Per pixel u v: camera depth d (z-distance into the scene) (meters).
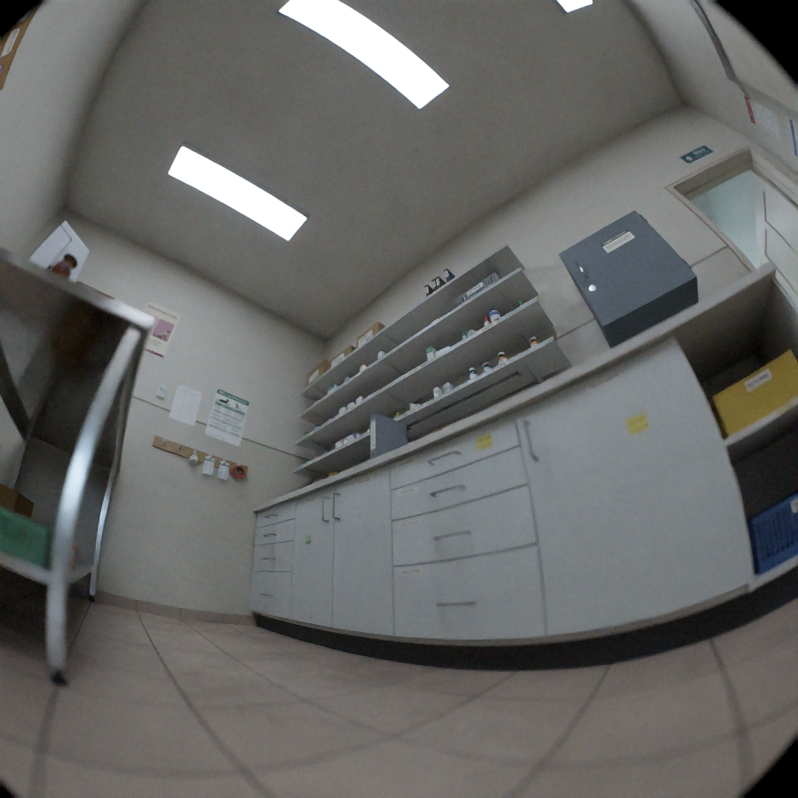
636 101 1.127
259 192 2.064
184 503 1.963
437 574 1.061
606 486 0.756
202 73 1.158
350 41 1.104
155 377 2.120
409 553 1.187
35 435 1.249
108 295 1.970
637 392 0.762
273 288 2.997
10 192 0.797
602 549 0.699
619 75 0.990
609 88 1.128
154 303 2.283
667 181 1.126
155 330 2.228
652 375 0.735
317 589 1.499
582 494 0.803
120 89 1.009
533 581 0.810
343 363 2.670
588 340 1.410
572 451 0.872
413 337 2.055
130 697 0.356
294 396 3.046
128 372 0.789
